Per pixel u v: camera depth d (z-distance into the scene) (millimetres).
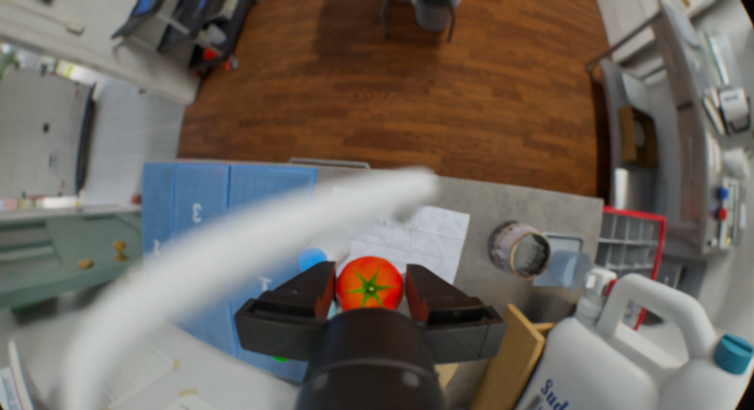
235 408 321
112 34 605
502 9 1138
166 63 1137
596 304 206
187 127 1531
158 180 480
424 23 1179
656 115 733
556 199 348
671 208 648
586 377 138
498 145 1193
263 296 118
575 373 157
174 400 267
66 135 1510
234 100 1447
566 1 1022
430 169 1257
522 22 1119
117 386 201
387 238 398
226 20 1270
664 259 481
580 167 1101
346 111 1321
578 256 334
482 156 1210
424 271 181
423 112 1255
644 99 774
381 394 52
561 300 346
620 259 502
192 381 346
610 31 909
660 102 667
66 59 367
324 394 54
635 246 487
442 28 1197
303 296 124
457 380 381
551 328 264
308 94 1356
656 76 639
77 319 277
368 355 70
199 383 350
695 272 348
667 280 406
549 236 349
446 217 382
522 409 223
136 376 264
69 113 1472
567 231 345
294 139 1374
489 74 1184
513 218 363
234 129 1447
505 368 297
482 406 317
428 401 53
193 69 1335
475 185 373
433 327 107
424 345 88
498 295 369
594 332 183
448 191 381
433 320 115
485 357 107
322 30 1336
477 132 1210
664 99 620
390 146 1288
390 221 396
